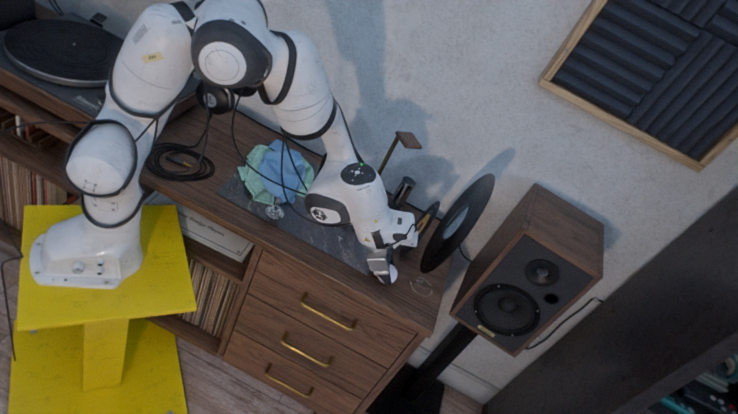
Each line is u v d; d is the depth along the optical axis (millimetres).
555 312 1210
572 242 1170
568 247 1146
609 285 1473
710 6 994
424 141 1398
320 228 1229
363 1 1237
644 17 1046
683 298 1159
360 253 1219
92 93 1164
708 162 1150
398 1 1211
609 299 1454
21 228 1491
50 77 1122
